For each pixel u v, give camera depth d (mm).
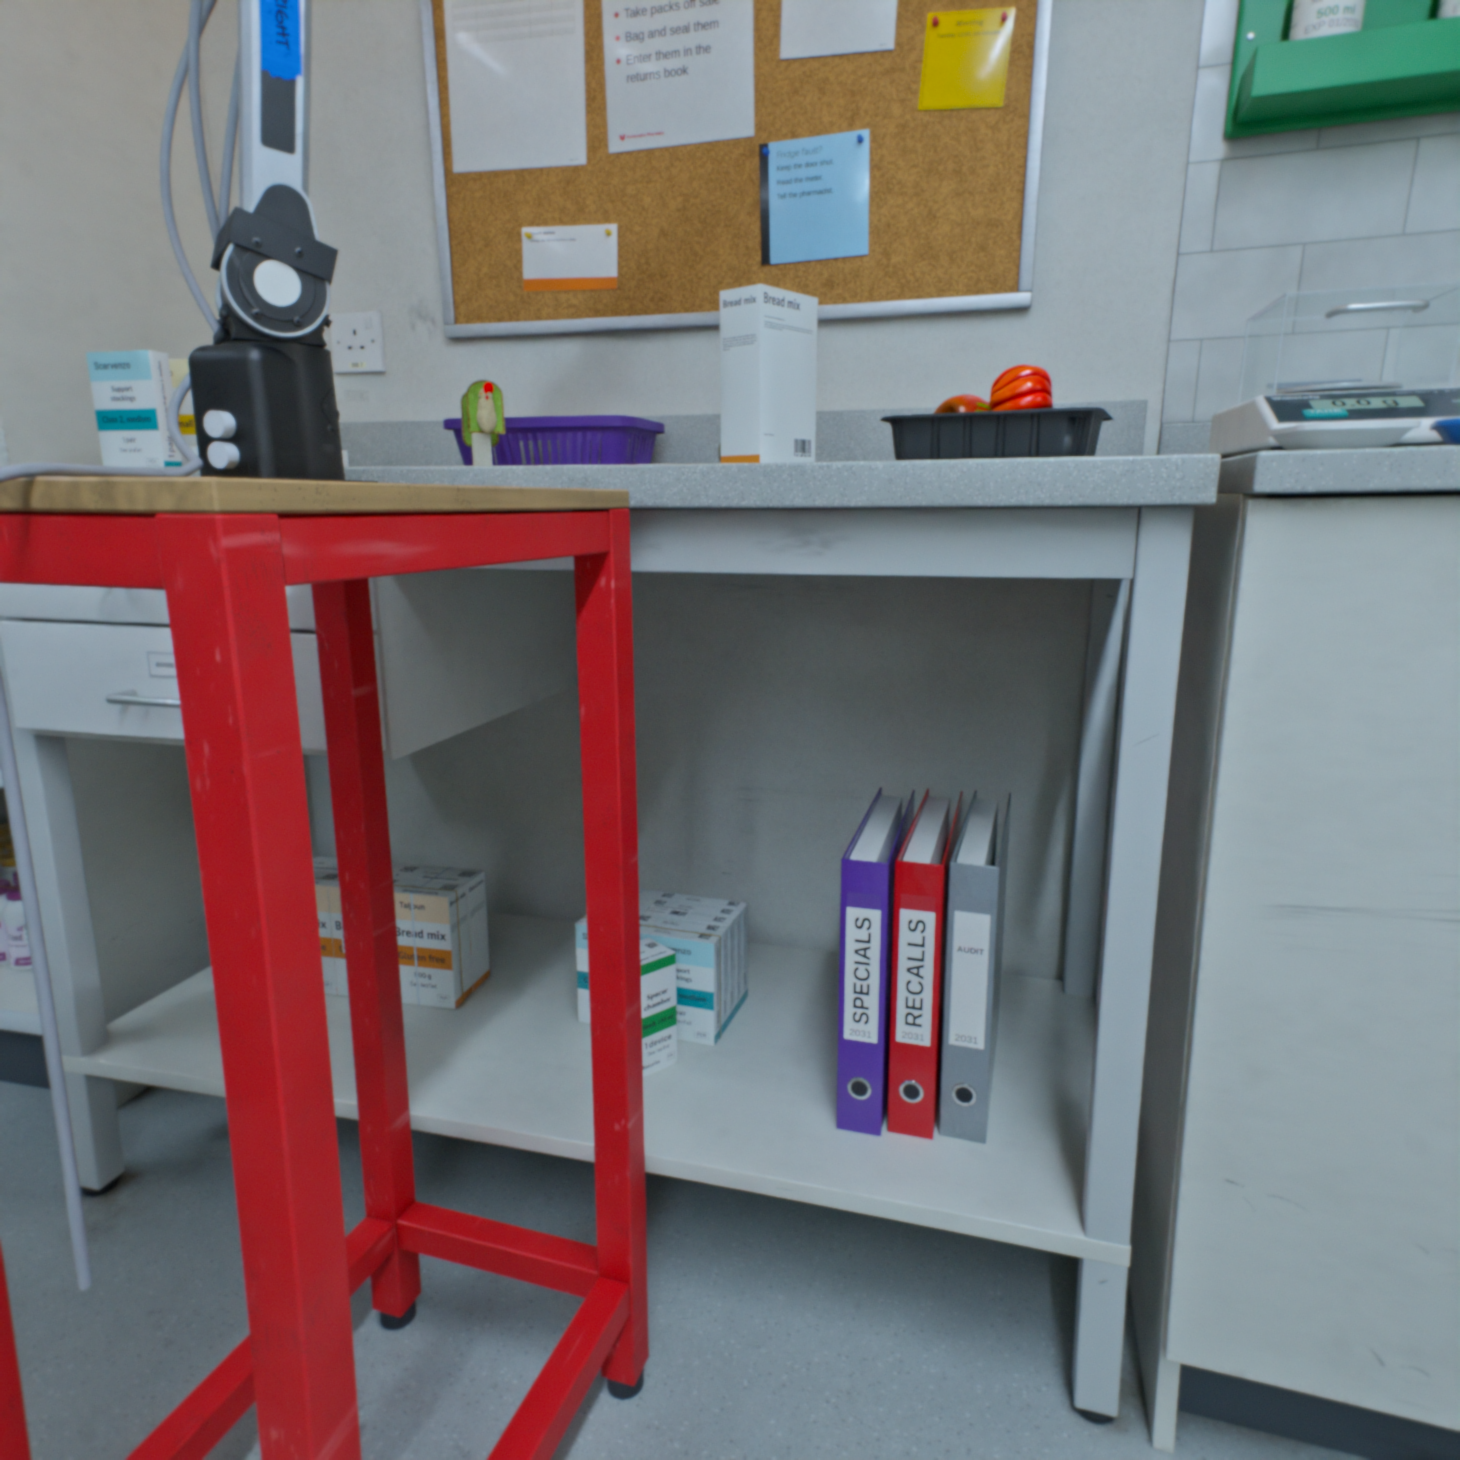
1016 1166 1071
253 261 637
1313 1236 881
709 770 1595
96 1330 1132
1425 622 761
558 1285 1031
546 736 1663
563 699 1640
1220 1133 884
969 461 824
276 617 497
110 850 1491
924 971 1073
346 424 1621
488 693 1251
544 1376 896
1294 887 825
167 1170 1390
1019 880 1495
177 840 1605
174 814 1597
